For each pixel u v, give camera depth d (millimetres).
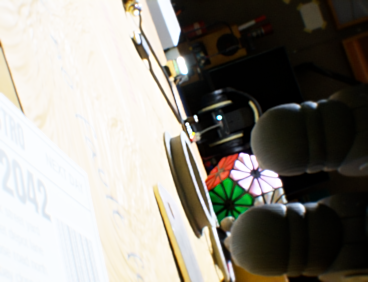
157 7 1067
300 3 2717
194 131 2240
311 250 104
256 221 107
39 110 158
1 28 149
